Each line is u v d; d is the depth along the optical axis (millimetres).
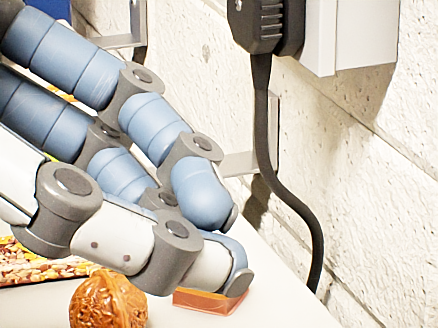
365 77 655
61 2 1124
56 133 410
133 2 1016
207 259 364
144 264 356
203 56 898
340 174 704
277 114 774
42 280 656
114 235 350
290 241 795
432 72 587
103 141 409
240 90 836
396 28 609
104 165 408
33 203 344
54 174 347
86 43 404
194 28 907
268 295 644
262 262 677
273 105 771
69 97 903
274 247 820
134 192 400
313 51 603
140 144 397
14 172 345
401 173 634
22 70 968
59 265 655
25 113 409
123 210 354
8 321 623
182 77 951
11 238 675
